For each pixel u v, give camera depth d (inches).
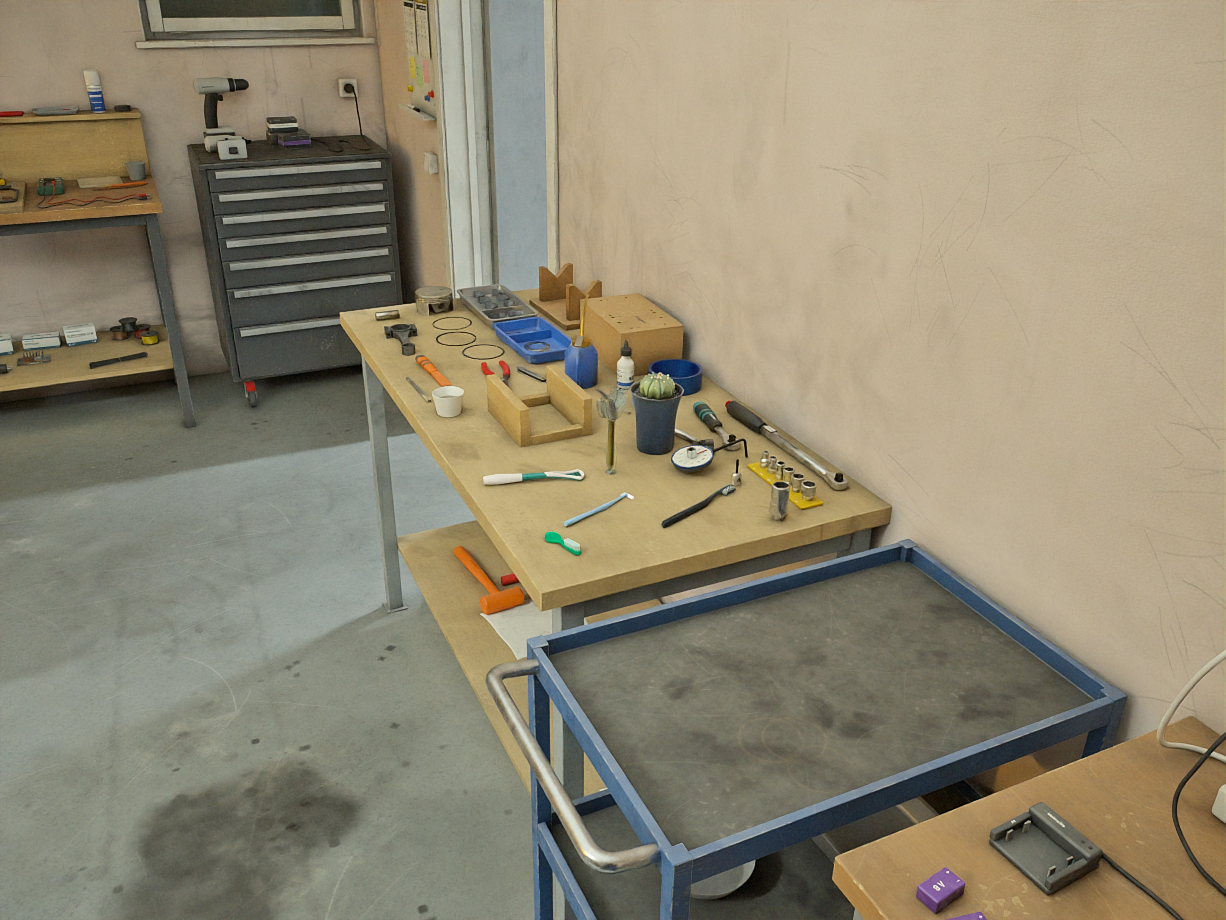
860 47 64.51
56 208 141.55
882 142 64.23
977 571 63.44
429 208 161.79
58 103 156.42
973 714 53.91
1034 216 54.57
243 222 155.44
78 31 153.78
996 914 40.52
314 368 170.57
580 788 69.31
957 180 59.09
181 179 167.85
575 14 101.00
